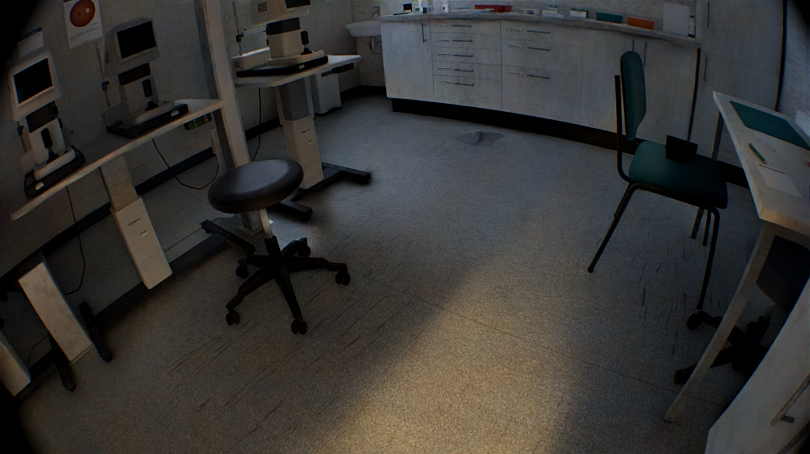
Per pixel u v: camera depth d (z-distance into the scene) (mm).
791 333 474
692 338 1154
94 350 1258
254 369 1231
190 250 1772
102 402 1040
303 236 1913
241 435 1006
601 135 2598
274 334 1371
